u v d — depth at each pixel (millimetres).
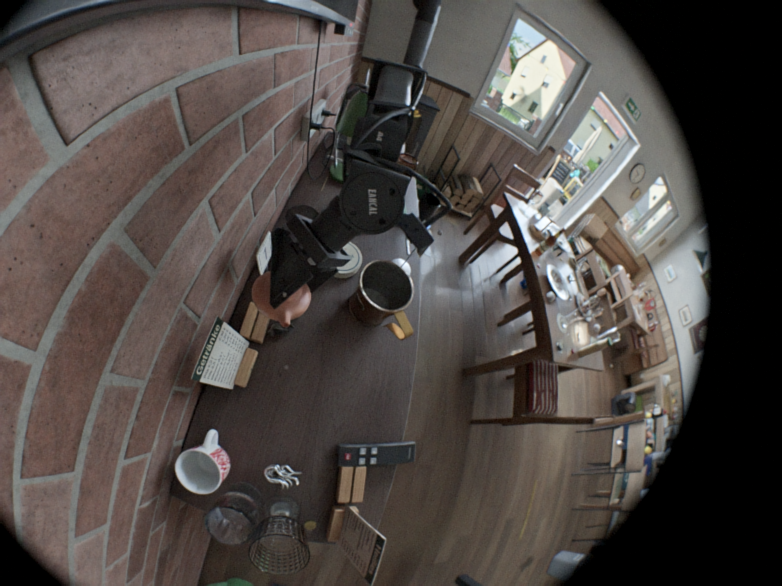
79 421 111
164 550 205
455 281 1646
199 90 171
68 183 88
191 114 180
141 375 212
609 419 294
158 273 223
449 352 1339
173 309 266
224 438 356
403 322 406
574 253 1883
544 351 677
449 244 1849
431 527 713
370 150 231
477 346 1371
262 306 302
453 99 1384
